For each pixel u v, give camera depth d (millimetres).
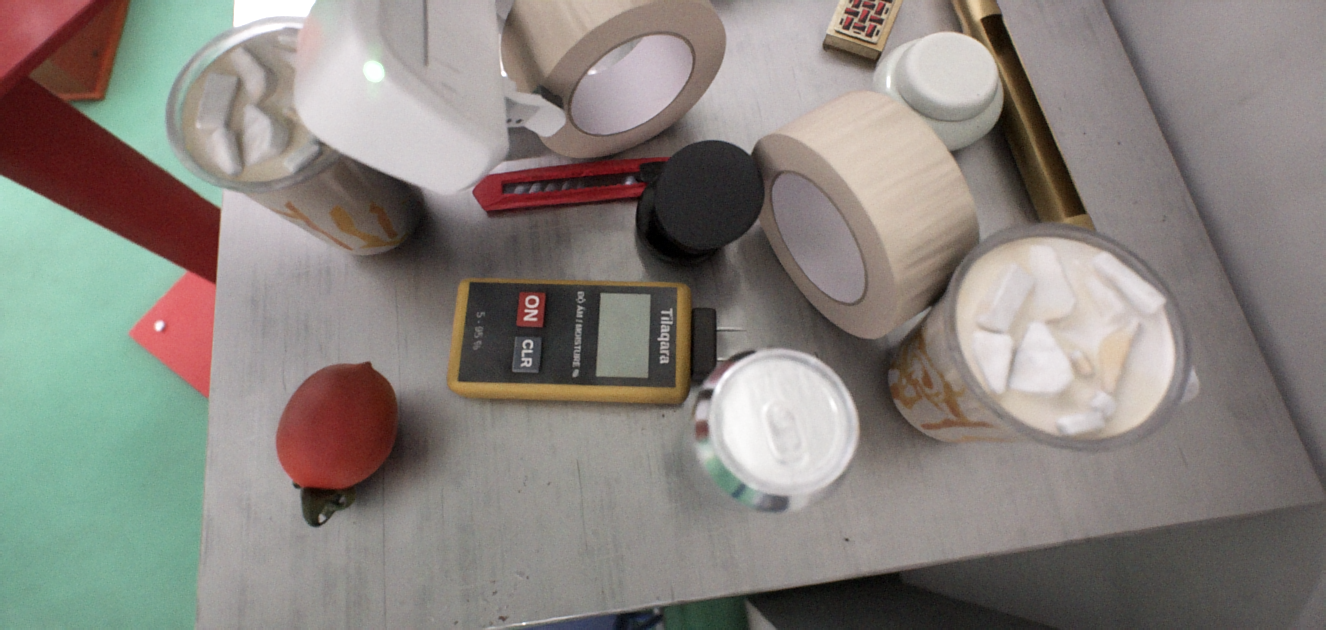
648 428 367
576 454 363
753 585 341
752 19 452
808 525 349
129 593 1145
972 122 382
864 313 328
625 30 319
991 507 350
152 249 870
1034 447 360
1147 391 251
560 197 406
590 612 338
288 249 405
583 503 355
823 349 379
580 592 341
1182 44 415
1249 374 370
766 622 902
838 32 433
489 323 356
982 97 372
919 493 353
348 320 390
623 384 344
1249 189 385
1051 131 397
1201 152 413
